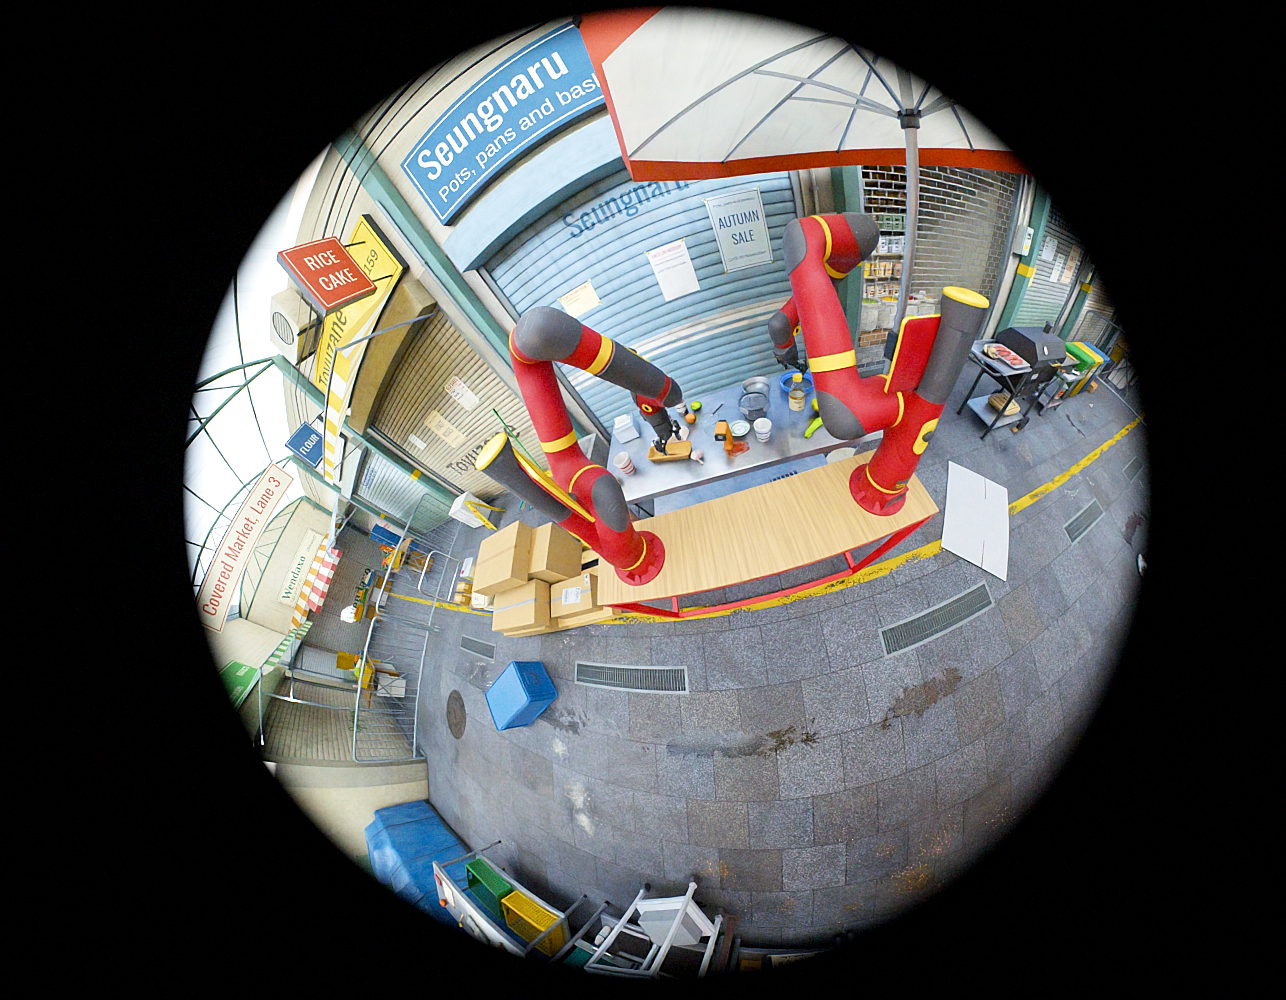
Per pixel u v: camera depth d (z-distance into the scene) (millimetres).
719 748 941
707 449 969
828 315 318
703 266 1308
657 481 975
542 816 769
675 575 723
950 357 202
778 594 1256
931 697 592
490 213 654
